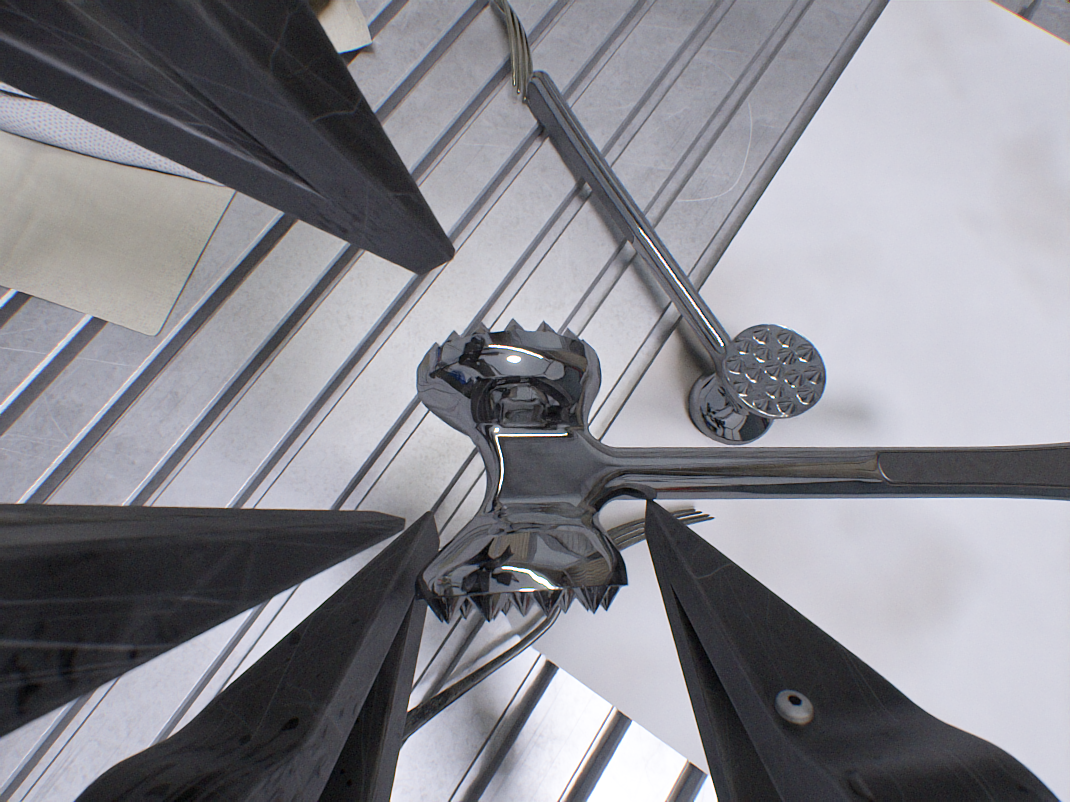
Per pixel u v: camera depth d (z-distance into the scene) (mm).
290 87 51
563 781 223
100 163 266
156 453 244
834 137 294
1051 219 289
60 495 238
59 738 229
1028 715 234
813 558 244
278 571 52
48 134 255
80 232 264
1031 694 236
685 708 228
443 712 227
